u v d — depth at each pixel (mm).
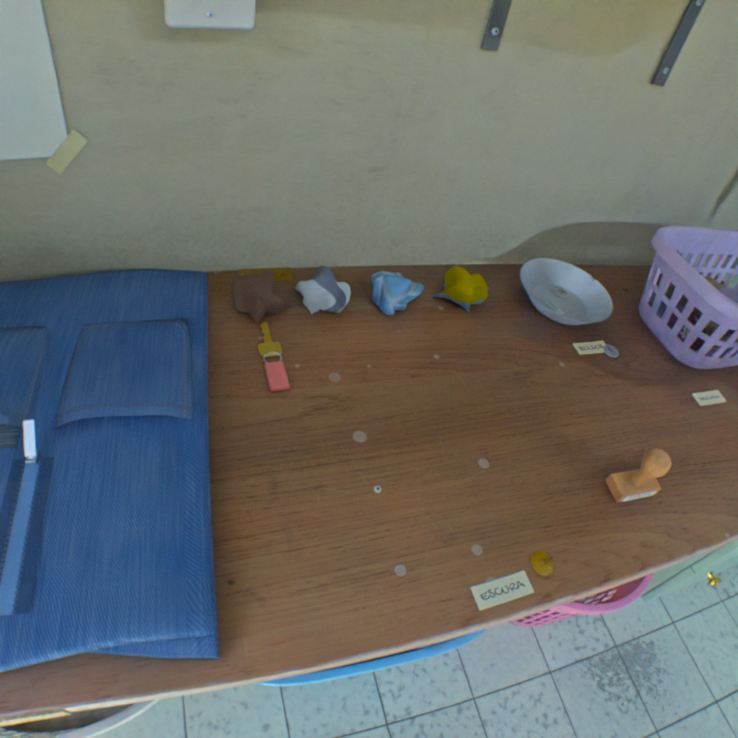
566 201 661
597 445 491
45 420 374
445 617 351
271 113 480
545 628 1075
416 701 933
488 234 673
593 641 1063
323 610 342
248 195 542
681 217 736
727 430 537
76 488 341
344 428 459
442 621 349
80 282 495
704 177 682
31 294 471
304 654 319
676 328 595
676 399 560
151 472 364
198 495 362
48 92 400
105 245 538
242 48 425
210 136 481
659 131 603
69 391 392
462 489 432
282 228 586
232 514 383
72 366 413
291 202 563
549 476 455
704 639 1090
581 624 1090
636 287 725
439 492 427
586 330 624
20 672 276
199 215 544
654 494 450
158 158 483
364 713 904
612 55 509
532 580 380
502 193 626
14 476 335
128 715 638
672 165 651
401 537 392
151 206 520
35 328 437
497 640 1043
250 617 331
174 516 345
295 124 495
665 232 602
